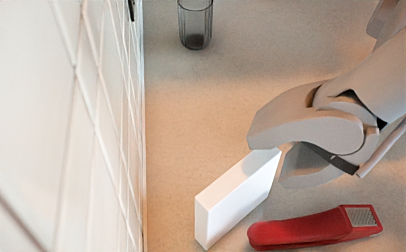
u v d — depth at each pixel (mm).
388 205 619
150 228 591
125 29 538
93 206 257
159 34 841
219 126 702
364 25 866
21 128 146
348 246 580
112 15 416
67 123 209
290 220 554
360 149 398
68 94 215
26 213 145
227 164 657
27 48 158
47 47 184
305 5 903
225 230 575
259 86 759
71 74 225
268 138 431
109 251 303
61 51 208
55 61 195
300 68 788
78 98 238
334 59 804
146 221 597
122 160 410
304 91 450
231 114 719
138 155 590
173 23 862
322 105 401
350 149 402
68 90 216
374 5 907
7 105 135
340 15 884
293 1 911
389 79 364
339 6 903
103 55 341
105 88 339
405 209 615
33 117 159
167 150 671
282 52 814
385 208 616
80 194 227
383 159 667
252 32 848
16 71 145
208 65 790
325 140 405
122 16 515
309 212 610
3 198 130
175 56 803
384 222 602
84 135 247
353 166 409
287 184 462
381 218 606
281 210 611
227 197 485
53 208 176
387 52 368
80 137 236
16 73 145
